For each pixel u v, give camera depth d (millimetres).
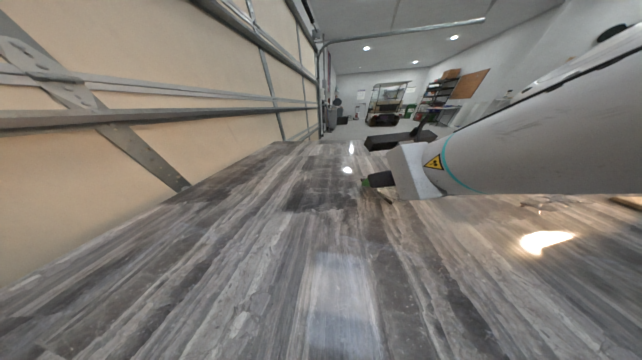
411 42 3762
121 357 135
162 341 143
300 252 225
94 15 362
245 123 944
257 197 373
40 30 302
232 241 250
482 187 120
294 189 401
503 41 3373
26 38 285
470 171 116
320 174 483
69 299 180
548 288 168
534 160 82
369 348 133
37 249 320
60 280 202
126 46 418
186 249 239
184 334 147
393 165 185
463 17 2746
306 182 435
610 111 59
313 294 173
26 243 308
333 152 708
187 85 585
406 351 130
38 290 192
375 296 169
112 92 401
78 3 340
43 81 304
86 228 380
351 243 235
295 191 391
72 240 361
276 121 1362
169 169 542
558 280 175
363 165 537
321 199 351
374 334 141
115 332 151
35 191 312
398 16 2609
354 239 242
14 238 296
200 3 589
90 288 191
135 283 194
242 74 877
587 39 2316
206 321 155
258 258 219
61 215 344
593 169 69
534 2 2414
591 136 64
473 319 147
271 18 1124
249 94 943
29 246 311
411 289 173
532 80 2764
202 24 621
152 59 475
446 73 4727
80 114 350
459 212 288
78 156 359
